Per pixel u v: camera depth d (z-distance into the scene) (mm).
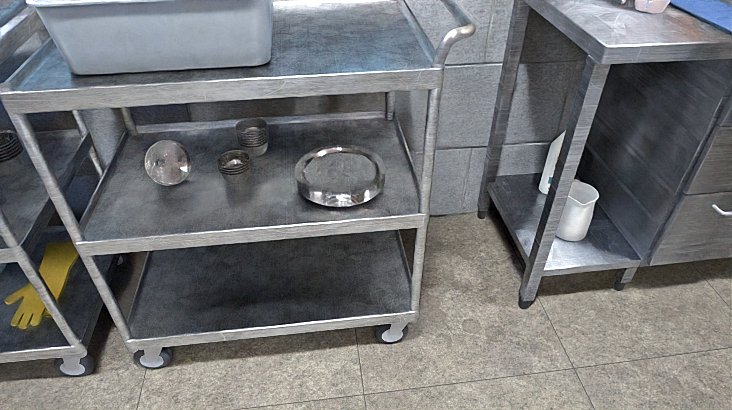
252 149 1301
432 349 1437
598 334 1478
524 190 1735
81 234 1030
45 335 1284
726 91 1121
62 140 1386
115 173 1263
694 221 1362
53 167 1283
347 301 1381
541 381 1357
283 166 1290
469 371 1381
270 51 955
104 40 870
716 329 1492
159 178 1215
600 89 1074
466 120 1647
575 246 1516
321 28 1112
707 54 1030
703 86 1184
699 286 1628
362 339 1463
